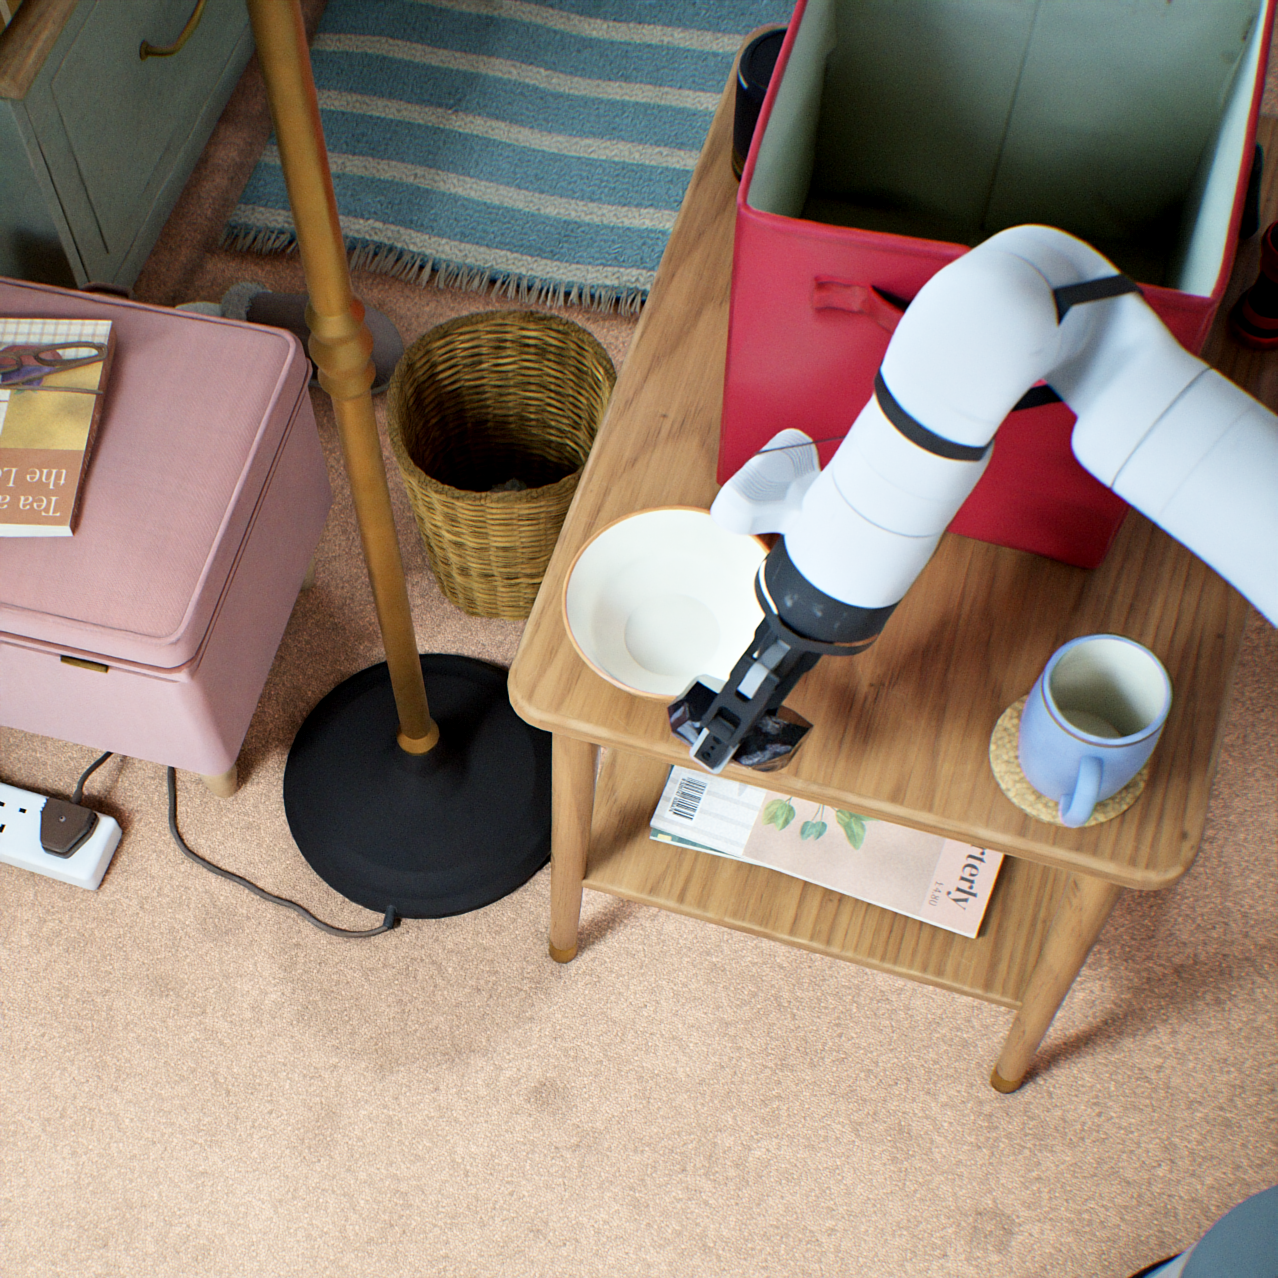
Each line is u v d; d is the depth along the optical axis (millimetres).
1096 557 1277
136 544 1566
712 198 1455
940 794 1245
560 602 1331
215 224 2167
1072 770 1175
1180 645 1268
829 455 1275
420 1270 1681
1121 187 1333
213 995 1802
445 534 1785
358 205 2143
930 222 1414
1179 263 1259
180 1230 1717
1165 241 1365
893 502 996
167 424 1615
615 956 1775
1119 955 1724
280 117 1059
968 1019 1716
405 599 1536
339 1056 1765
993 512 1273
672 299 1422
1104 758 1154
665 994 1755
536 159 2146
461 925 1803
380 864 1797
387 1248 1691
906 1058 1708
